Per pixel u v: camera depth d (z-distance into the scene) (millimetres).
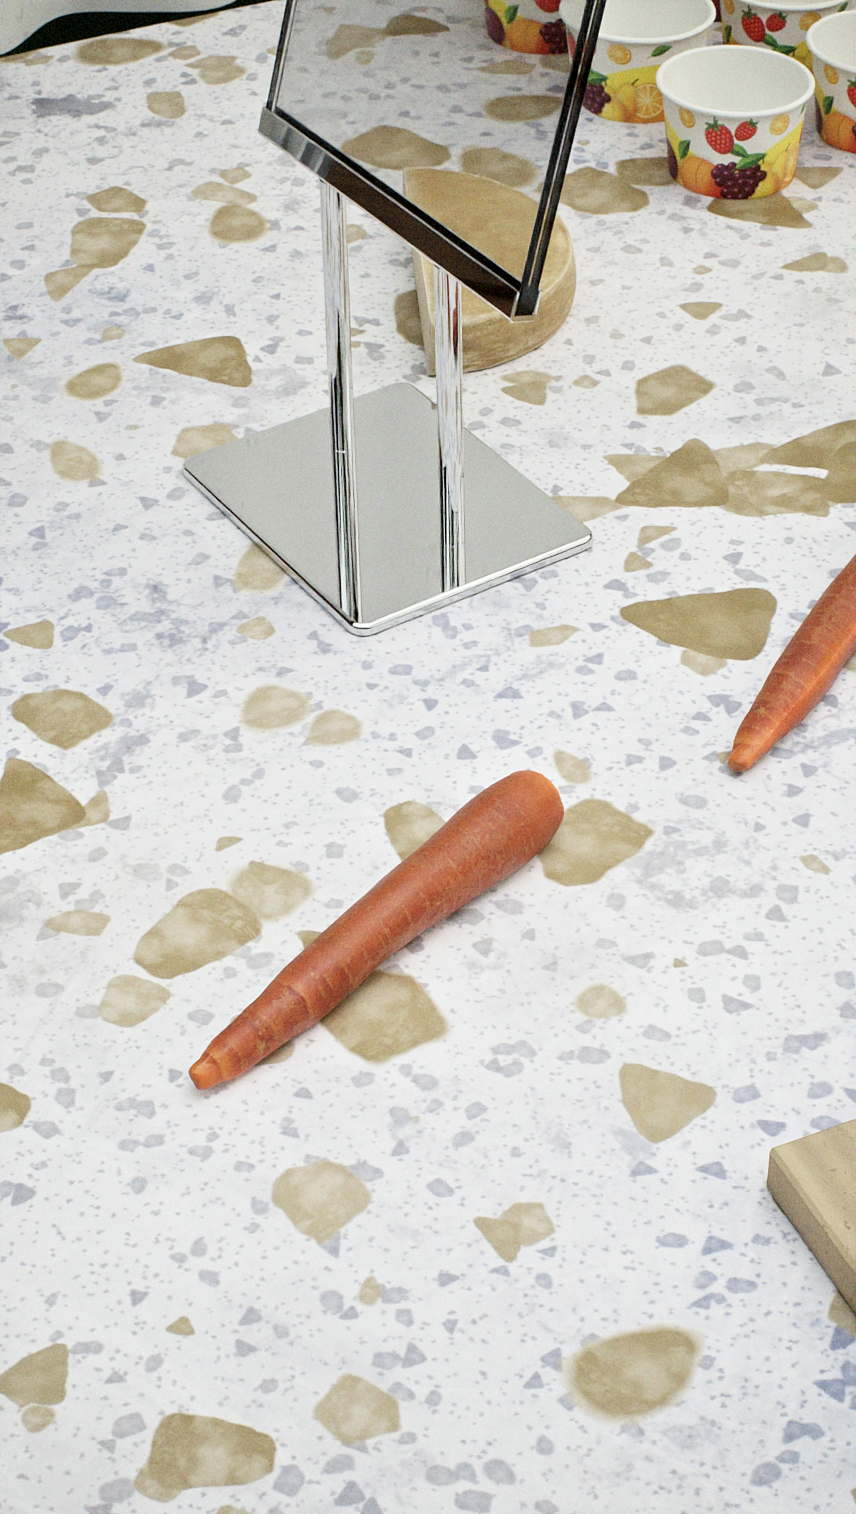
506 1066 930
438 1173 895
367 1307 855
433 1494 802
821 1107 913
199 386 1245
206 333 1278
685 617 1111
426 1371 836
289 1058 935
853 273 1310
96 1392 831
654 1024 943
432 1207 885
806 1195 861
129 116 1444
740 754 1032
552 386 1239
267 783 1040
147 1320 852
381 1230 878
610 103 1422
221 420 1223
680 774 1040
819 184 1376
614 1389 829
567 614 1114
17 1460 812
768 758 1046
